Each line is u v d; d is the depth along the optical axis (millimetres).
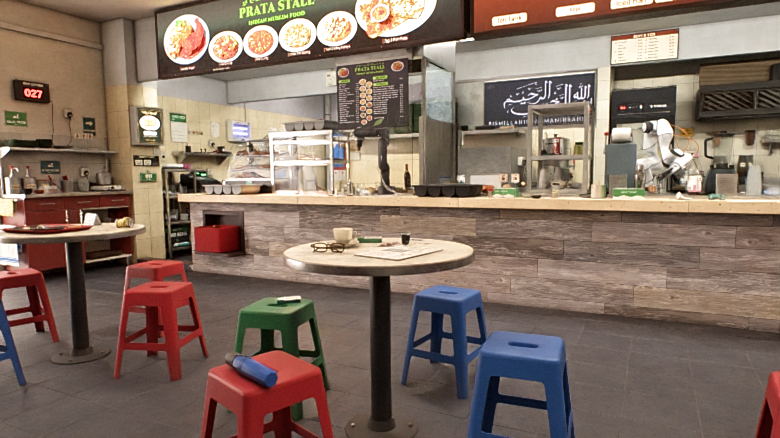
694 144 5636
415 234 4381
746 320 3357
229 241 5204
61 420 2206
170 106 6859
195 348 3108
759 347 3025
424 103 4470
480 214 4105
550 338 1836
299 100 9332
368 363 2833
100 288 4807
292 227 4970
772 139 5198
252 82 7515
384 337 2033
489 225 4080
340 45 4520
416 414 2228
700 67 5276
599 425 2115
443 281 4304
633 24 4958
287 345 2195
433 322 2775
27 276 3155
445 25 4072
